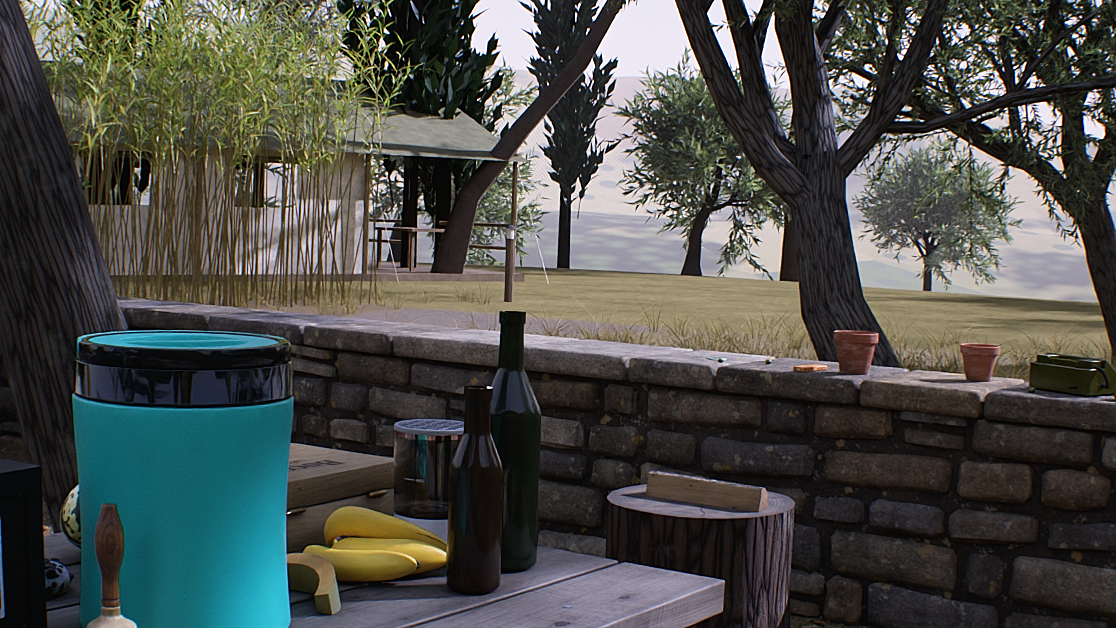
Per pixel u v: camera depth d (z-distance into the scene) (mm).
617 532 3601
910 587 4085
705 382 4395
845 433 4165
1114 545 3697
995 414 3868
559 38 36782
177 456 1285
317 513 1779
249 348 1315
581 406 4687
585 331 13562
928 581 4033
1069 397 3813
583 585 1645
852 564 4168
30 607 1301
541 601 1570
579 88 36994
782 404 4280
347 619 1467
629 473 4599
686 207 37820
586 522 4685
